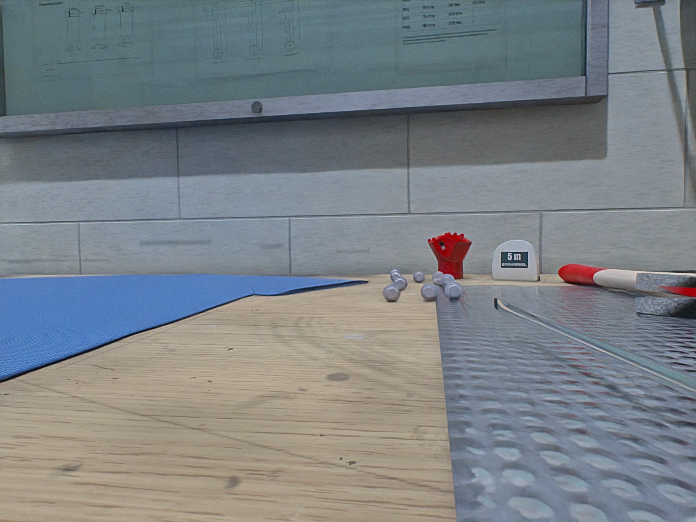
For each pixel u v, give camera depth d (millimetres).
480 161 755
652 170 713
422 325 286
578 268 535
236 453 112
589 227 732
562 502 89
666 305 292
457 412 138
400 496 92
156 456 111
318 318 319
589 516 85
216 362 201
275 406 145
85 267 888
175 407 145
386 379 172
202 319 320
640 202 717
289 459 109
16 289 531
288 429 127
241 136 823
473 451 112
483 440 118
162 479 100
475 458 108
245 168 825
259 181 821
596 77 684
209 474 102
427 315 326
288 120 802
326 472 102
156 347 232
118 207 871
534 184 743
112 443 119
